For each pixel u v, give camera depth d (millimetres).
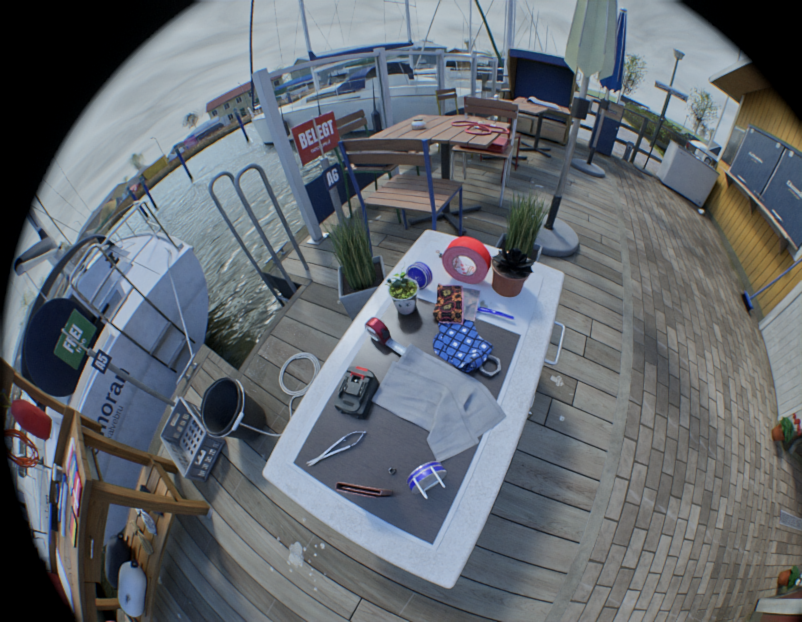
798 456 745
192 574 750
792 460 758
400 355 672
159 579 664
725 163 1590
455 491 528
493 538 933
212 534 884
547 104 1983
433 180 1291
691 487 918
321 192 1561
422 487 498
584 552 868
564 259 1612
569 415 1147
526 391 625
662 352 1282
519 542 918
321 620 752
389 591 838
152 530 627
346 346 693
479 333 695
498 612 781
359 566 885
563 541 902
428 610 798
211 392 982
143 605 378
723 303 1506
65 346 340
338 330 1388
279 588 805
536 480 1030
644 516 900
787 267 864
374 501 520
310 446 573
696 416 1087
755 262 1419
